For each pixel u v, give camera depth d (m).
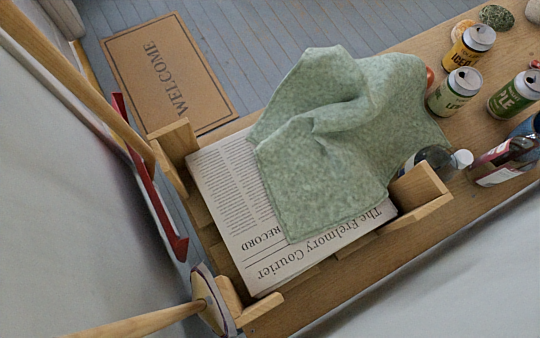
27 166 0.468
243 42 1.825
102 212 0.677
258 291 0.558
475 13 0.892
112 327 0.284
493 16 0.872
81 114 0.848
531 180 0.728
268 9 1.909
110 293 0.525
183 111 1.660
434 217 0.697
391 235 0.682
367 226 0.599
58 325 0.360
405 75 0.669
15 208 0.390
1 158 0.413
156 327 0.394
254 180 0.626
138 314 0.593
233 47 1.812
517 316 0.285
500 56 0.844
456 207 0.705
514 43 0.859
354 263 0.662
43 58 0.443
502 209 0.770
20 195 0.414
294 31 1.856
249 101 1.696
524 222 0.558
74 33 1.786
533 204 0.644
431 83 0.761
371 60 0.700
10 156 0.436
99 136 0.963
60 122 0.698
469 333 0.304
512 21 0.876
